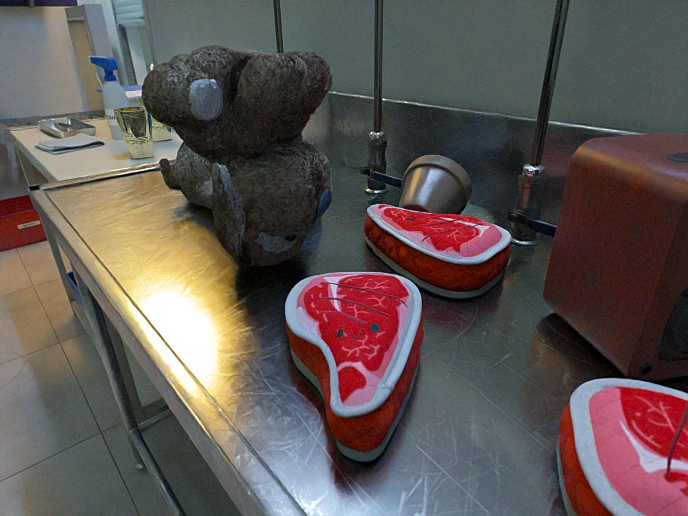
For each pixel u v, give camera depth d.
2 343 1.823
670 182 0.346
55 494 1.221
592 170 0.418
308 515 0.313
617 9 0.602
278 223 0.544
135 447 1.249
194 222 0.789
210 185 0.792
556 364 0.446
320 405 0.404
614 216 0.398
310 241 0.711
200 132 0.518
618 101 0.634
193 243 0.712
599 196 0.413
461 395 0.411
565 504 0.312
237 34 1.335
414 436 0.371
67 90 2.860
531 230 0.675
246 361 0.458
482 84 0.785
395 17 0.882
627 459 0.275
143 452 1.152
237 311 0.540
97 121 1.779
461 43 0.791
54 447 1.360
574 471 0.297
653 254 0.362
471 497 0.323
